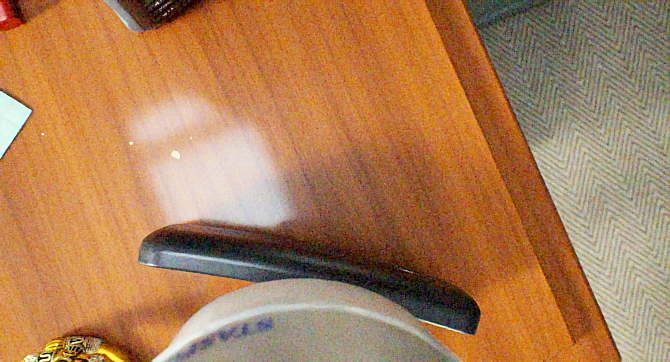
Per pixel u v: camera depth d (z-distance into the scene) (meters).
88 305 0.241
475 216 0.250
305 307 0.092
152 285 0.242
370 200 0.248
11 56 0.244
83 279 0.241
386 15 0.252
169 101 0.246
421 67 0.252
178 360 0.084
